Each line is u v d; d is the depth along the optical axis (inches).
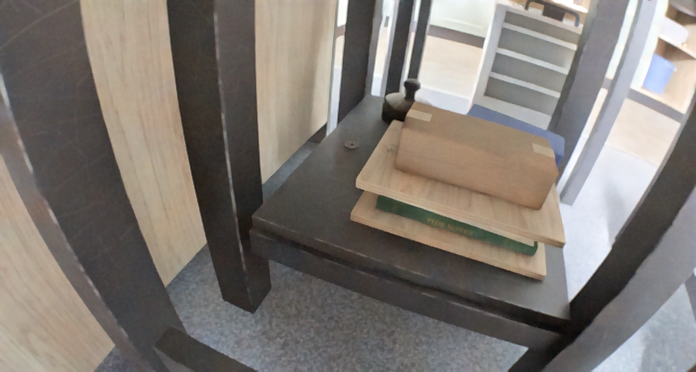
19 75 5.62
